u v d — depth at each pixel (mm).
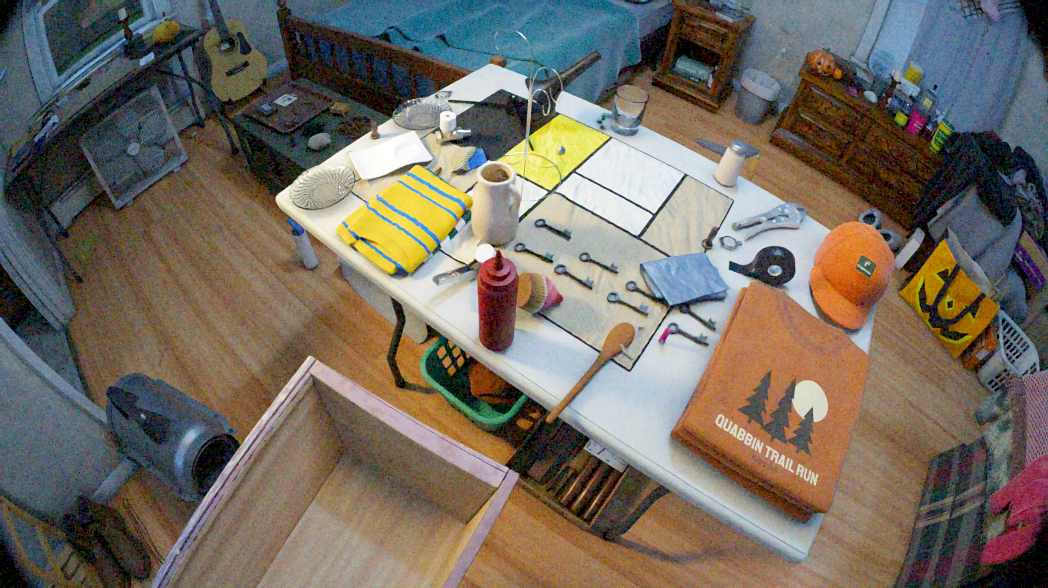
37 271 1211
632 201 942
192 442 926
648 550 1179
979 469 937
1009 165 1347
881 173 2054
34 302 1235
